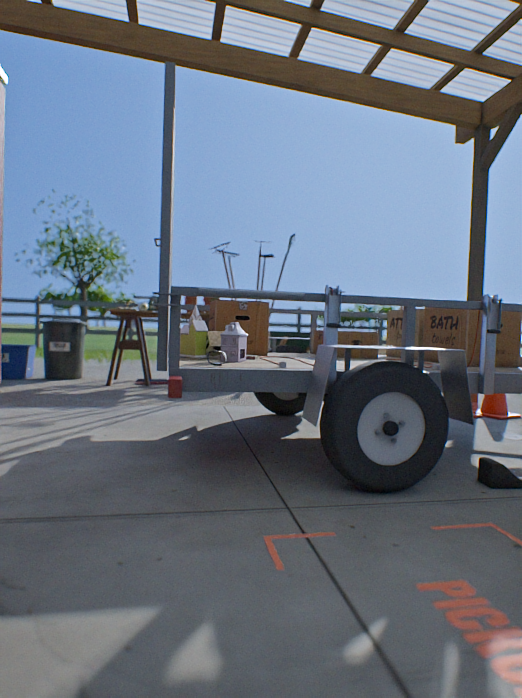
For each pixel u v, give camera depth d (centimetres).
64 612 90.4
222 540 124.2
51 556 112.2
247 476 179.6
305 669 77.3
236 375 166.7
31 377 481.8
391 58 332.3
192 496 156.2
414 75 347.8
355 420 159.2
